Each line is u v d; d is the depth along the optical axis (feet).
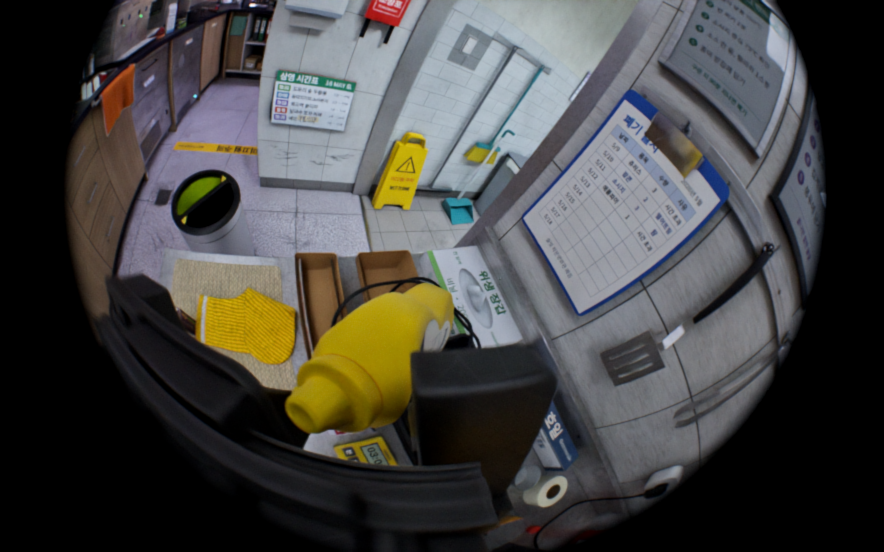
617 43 0.962
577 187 1.168
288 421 0.165
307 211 4.629
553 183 1.300
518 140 6.448
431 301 0.591
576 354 1.067
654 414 0.485
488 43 3.974
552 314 1.271
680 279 0.681
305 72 3.178
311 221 4.519
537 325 1.277
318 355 0.284
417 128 4.971
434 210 6.583
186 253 0.766
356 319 0.341
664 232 0.751
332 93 3.609
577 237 1.145
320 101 3.605
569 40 4.360
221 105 5.131
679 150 0.685
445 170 6.303
